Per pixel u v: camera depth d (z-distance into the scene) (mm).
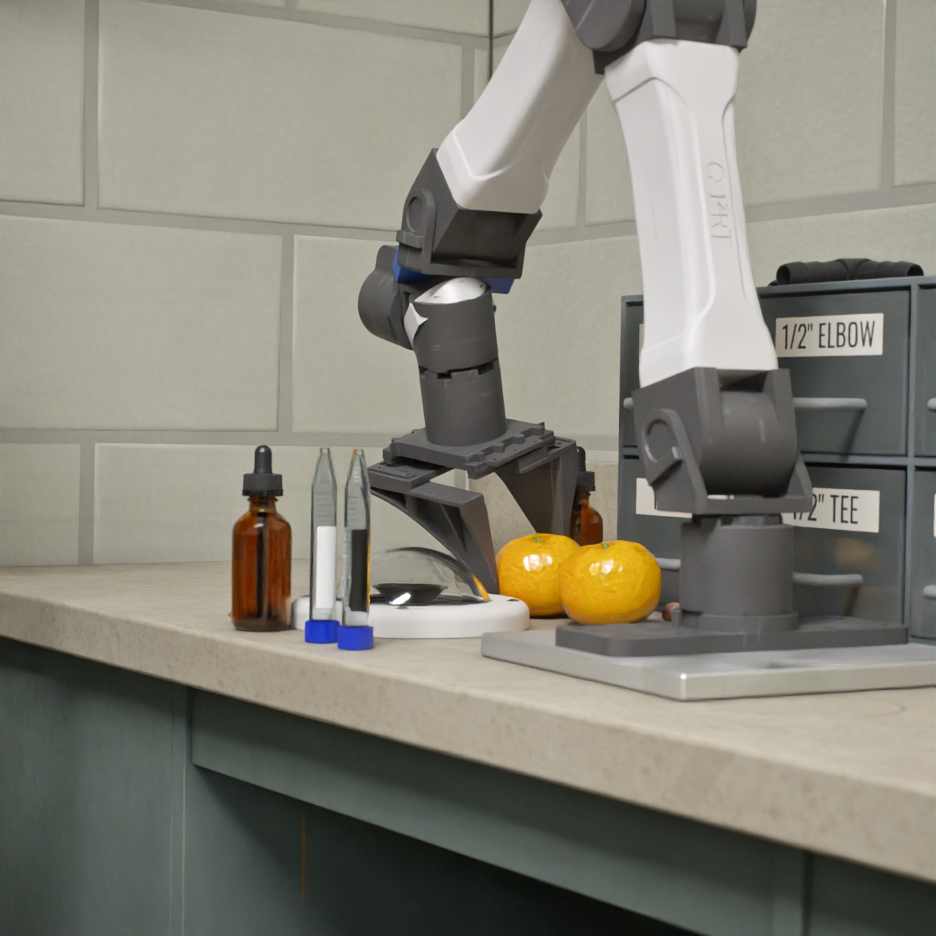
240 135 1973
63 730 1594
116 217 1909
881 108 1665
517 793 1096
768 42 1776
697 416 1147
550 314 2042
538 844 1080
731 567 1140
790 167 1753
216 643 1311
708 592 1146
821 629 1164
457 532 1442
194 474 1959
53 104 1871
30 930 1650
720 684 1041
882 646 1174
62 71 1875
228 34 1963
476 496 1418
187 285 1948
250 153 1979
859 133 1685
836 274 1478
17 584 1665
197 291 1954
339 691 1182
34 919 1643
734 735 927
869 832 830
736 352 1170
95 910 1544
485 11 2120
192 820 1423
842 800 843
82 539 1901
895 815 818
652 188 1200
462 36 2108
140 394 1926
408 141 2075
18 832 1671
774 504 1159
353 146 2041
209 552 1970
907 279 1308
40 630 1553
